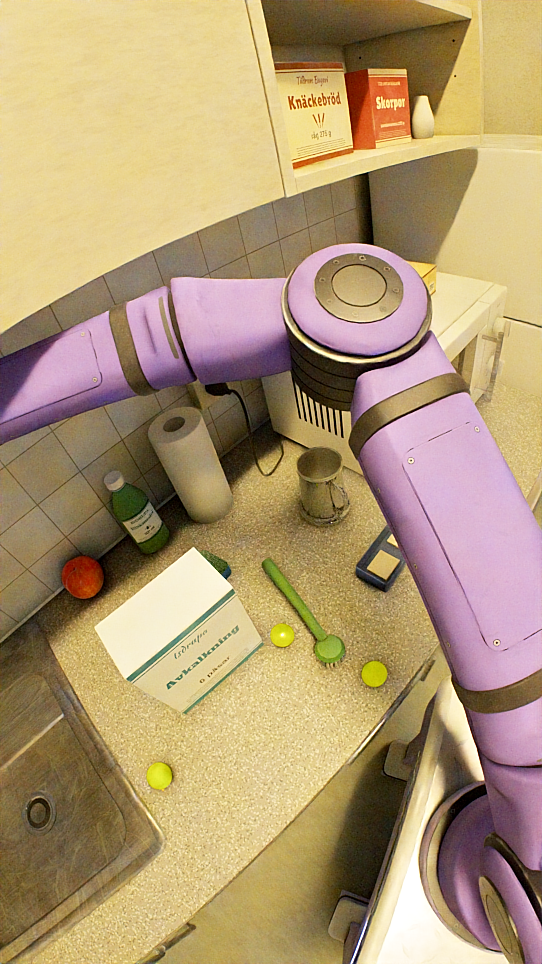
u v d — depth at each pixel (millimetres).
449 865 273
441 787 391
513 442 777
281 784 470
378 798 1064
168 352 290
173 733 547
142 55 215
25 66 175
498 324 734
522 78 776
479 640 207
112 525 810
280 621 640
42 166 218
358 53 590
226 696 573
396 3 352
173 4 204
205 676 543
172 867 414
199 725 549
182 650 471
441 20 437
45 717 728
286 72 351
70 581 703
